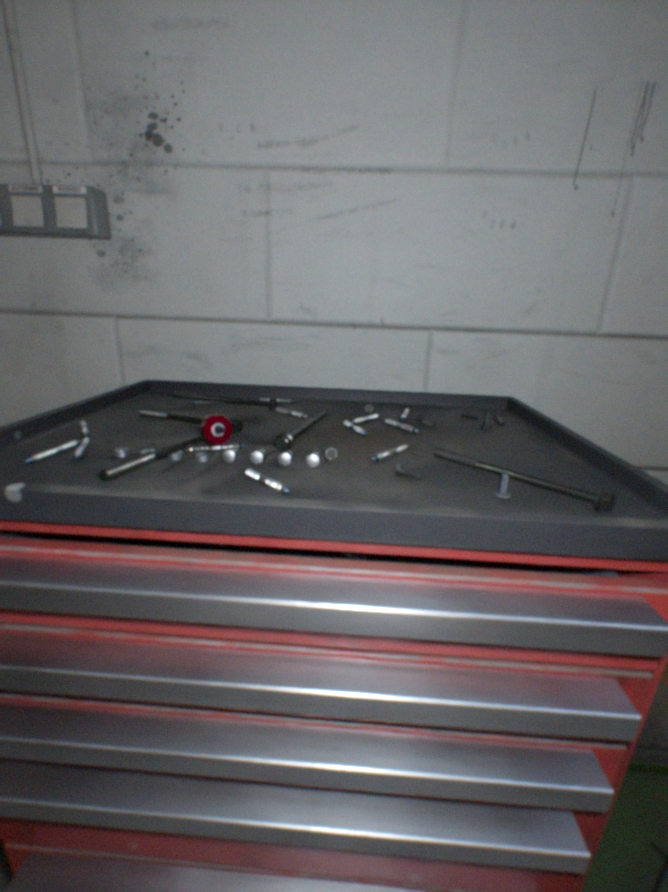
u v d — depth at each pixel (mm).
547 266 705
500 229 692
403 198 686
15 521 343
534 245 696
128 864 450
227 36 632
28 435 482
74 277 758
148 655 340
